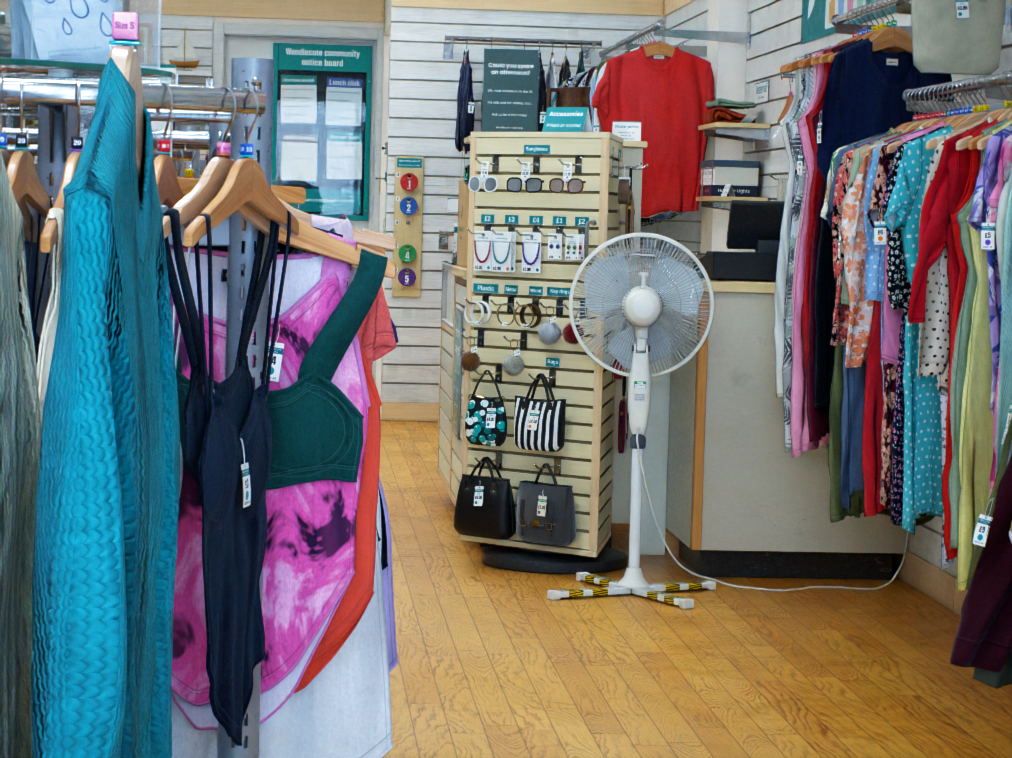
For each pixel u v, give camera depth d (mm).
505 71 8168
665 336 7256
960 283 5374
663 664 6135
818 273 6703
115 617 1065
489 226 7775
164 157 2986
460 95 12635
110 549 1065
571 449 7617
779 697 5750
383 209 14054
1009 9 6682
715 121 10185
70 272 1071
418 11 12943
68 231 1072
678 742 5223
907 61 6798
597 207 7525
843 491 6422
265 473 3155
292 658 3449
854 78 6660
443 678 5868
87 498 1063
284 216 3218
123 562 1075
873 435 6124
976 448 5281
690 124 10513
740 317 7568
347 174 14174
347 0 13985
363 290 3395
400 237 13000
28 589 1478
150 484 1296
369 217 14214
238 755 3293
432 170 13006
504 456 7775
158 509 1320
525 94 8162
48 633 1096
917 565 7518
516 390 7737
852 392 6404
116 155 1135
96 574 1065
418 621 6677
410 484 10040
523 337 7710
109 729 1068
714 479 7596
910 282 5763
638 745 5182
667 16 12991
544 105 12409
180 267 2892
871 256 6029
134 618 1103
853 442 6416
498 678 5888
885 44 6724
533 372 7694
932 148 5546
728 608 7052
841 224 6115
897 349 5921
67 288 1074
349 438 3412
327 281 3420
